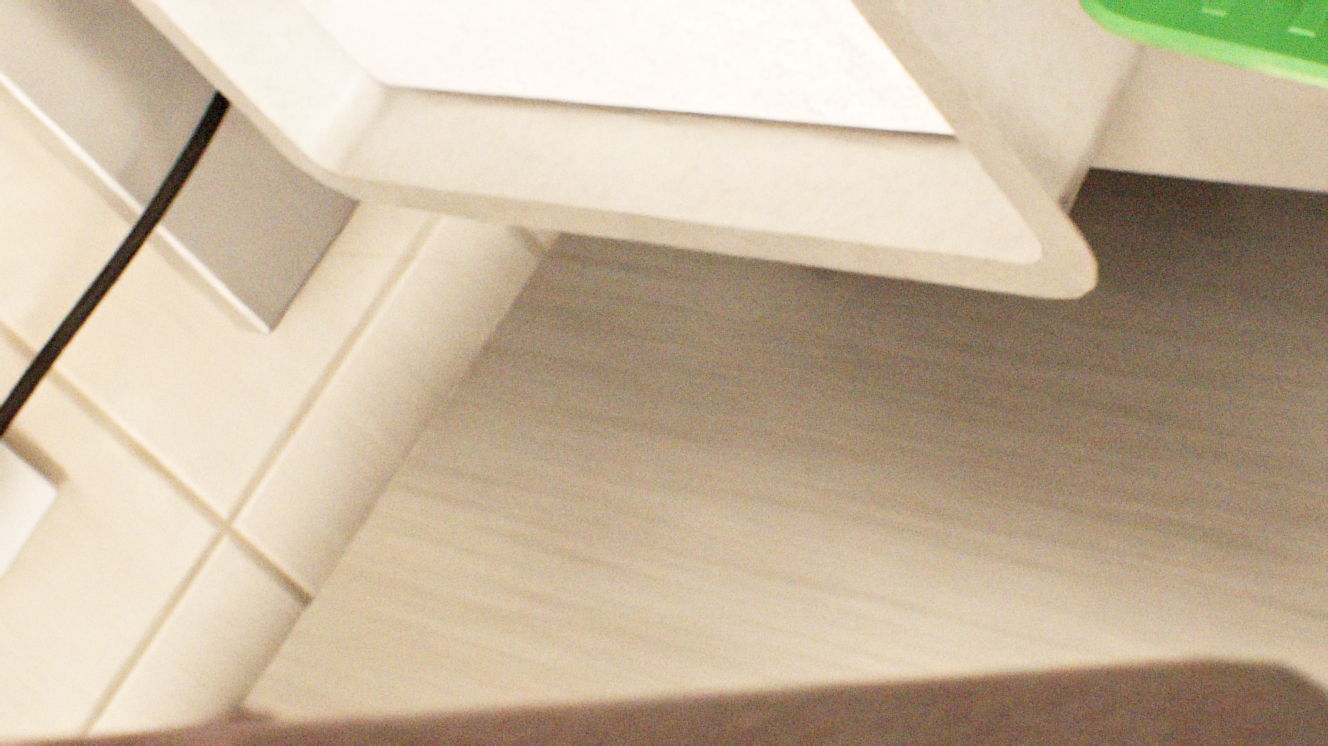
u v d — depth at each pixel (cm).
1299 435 78.3
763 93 80.5
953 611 81.3
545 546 92.4
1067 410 83.5
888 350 89.1
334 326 104.3
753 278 94.7
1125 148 80.4
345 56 94.6
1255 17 64.0
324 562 105.2
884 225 77.4
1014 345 86.3
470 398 99.2
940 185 77.0
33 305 96.6
